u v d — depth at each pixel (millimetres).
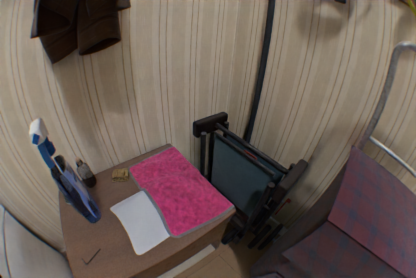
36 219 258
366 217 117
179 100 524
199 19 403
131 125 446
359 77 272
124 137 447
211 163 708
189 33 412
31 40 120
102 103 350
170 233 283
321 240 134
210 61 521
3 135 129
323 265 133
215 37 477
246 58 535
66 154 321
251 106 605
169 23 355
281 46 416
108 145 418
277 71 465
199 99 581
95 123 359
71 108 289
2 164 131
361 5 167
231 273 534
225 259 594
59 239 357
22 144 194
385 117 241
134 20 291
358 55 250
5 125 131
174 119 550
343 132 360
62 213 255
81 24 173
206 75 543
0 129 116
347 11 211
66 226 232
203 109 620
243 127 679
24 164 209
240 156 493
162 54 398
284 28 379
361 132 313
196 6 369
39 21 86
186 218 313
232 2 428
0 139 120
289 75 438
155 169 409
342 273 106
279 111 516
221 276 521
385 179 164
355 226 113
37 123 134
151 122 491
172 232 287
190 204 329
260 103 567
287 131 518
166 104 497
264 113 569
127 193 362
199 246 380
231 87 648
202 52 480
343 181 175
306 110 437
